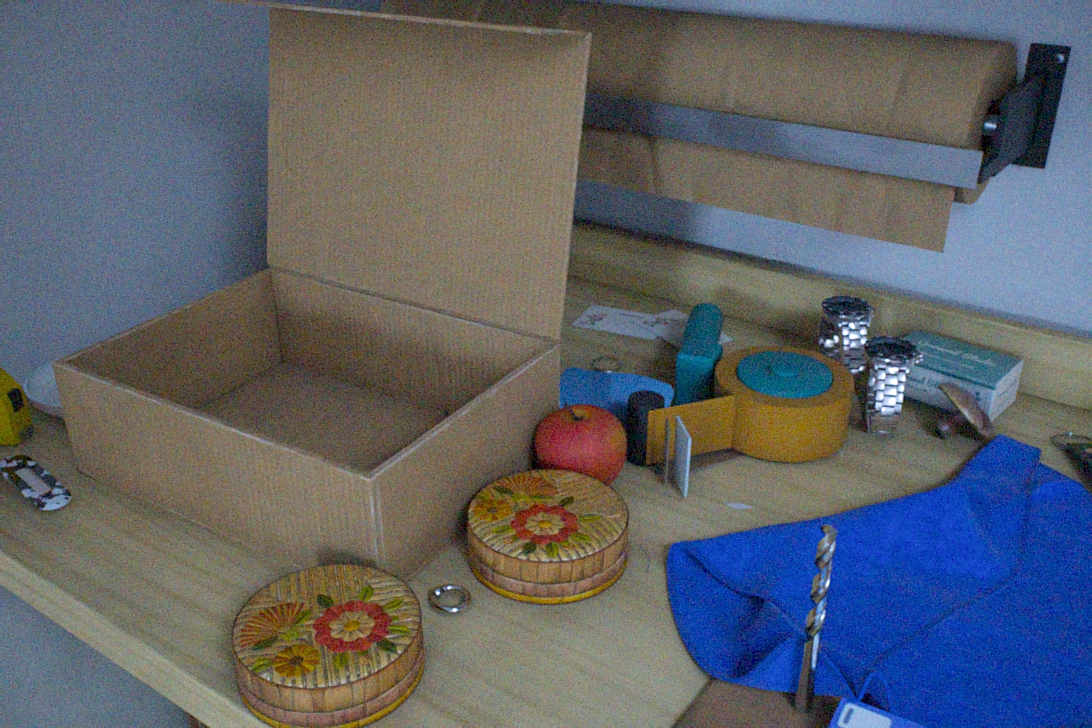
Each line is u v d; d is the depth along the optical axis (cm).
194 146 107.3
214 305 88.8
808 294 100.7
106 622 66.3
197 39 104.3
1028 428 86.8
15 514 76.7
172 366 86.5
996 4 85.4
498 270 80.8
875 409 82.8
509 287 80.6
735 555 69.8
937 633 63.8
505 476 77.2
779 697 59.5
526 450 79.1
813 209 85.0
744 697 59.5
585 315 107.4
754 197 87.7
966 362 88.8
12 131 91.8
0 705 97.9
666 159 91.3
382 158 84.2
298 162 89.0
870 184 81.5
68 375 76.7
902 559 69.9
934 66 78.0
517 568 66.6
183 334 86.7
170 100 103.6
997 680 60.3
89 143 97.9
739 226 106.7
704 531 74.4
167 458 73.9
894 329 96.9
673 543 70.9
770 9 96.5
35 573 70.7
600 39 92.9
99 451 78.6
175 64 103.0
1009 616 65.7
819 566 54.5
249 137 112.6
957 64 77.3
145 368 84.2
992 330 91.6
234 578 70.0
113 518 76.2
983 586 68.1
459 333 84.3
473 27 77.1
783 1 95.5
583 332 103.9
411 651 59.6
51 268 98.1
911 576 68.8
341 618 60.8
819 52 82.7
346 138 85.7
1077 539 72.9
